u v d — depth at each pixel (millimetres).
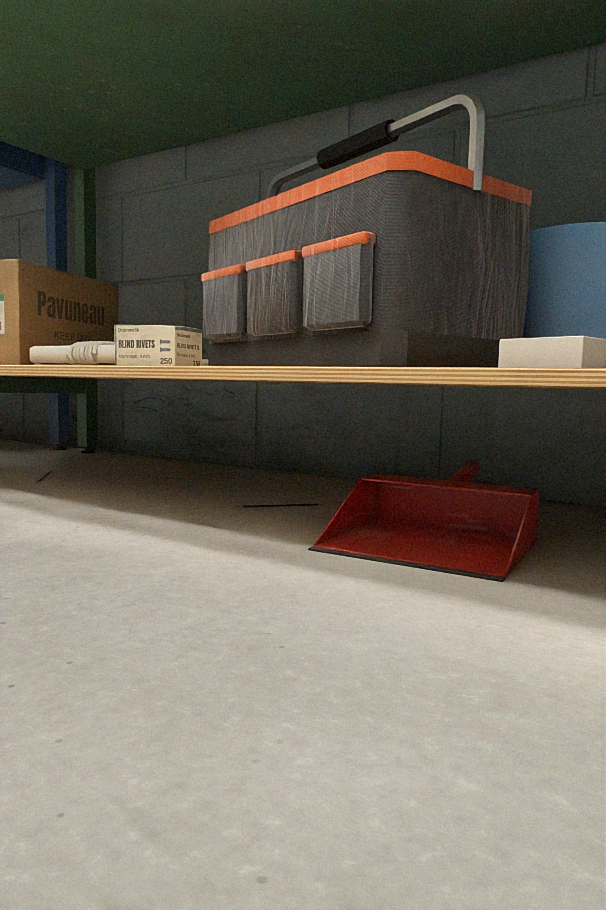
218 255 937
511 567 691
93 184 1654
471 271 715
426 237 669
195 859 265
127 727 365
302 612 556
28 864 260
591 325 822
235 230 898
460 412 1214
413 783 320
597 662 468
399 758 341
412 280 662
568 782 323
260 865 263
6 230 1943
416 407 1261
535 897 250
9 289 1136
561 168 1086
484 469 1197
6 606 553
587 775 330
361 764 335
